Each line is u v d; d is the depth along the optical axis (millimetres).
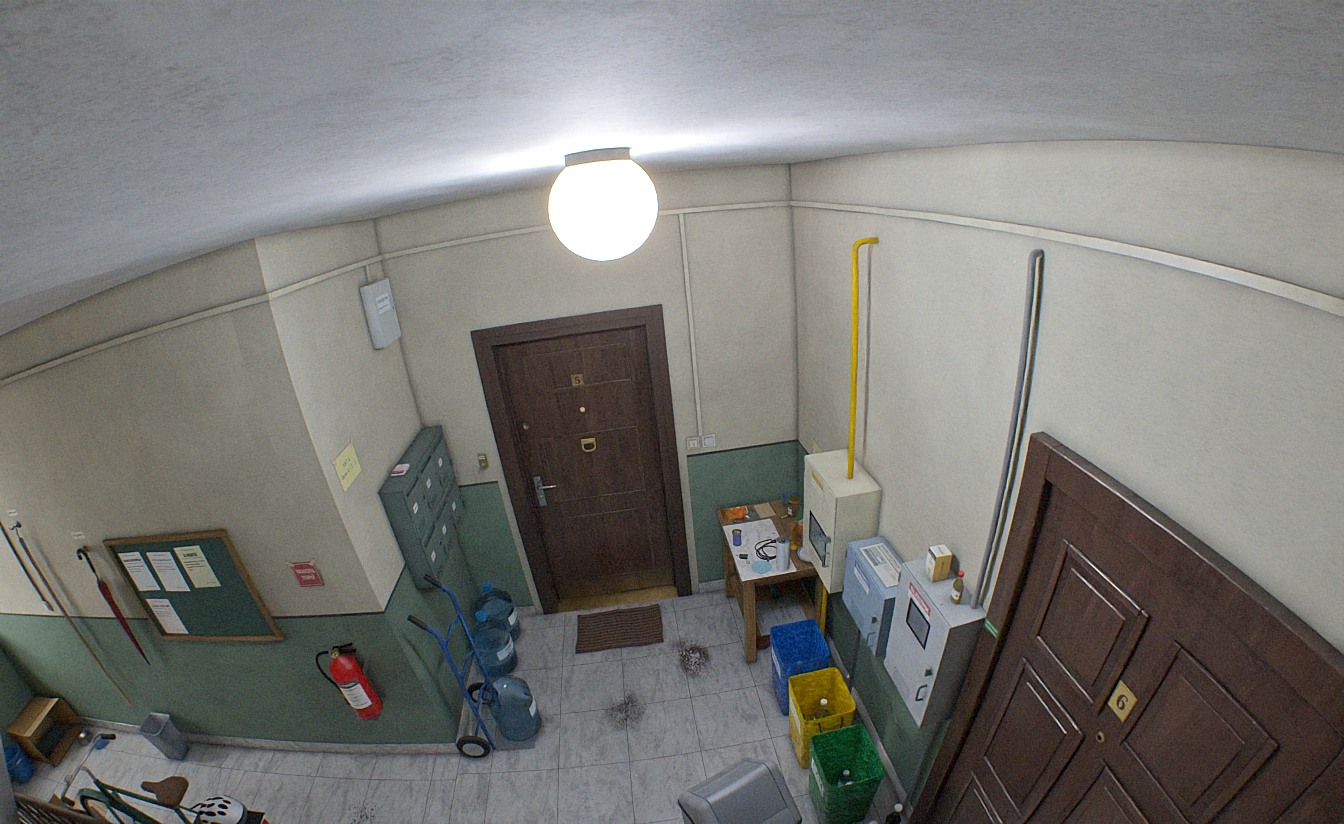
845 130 1040
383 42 235
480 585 3761
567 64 365
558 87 443
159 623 2212
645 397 3492
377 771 2636
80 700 2435
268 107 282
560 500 3713
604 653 3522
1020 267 1261
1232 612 665
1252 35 171
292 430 1928
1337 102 216
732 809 1717
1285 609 573
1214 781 656
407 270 2857
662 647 3536
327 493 2055
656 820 2384
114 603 2101
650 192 1168
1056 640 1209
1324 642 485
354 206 1445
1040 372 1255
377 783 2558
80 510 1901
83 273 772
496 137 695
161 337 1684
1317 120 287
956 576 1781
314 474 2014
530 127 658
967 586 1715
